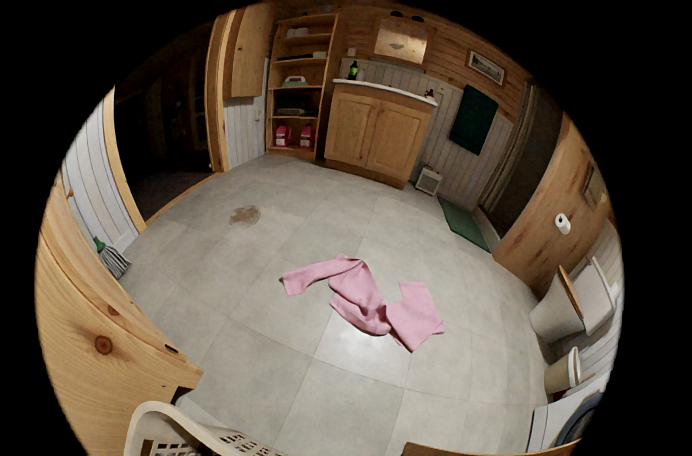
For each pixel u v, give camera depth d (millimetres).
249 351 485
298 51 645
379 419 413
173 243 689
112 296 173
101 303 109
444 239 985
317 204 981
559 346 536
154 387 224
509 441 290
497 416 384
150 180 1278
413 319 613
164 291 538
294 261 706
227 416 361
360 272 710
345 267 694
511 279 918
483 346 578
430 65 495
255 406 397
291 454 331
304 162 1451
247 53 381
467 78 423
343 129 1047
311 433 376
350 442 368
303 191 1065
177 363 303
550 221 503
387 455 344
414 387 475
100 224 369
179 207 880
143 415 130
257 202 940
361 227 899
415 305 656
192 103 1194
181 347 441
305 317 577
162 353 253
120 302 199
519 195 1017
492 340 599
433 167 1378
